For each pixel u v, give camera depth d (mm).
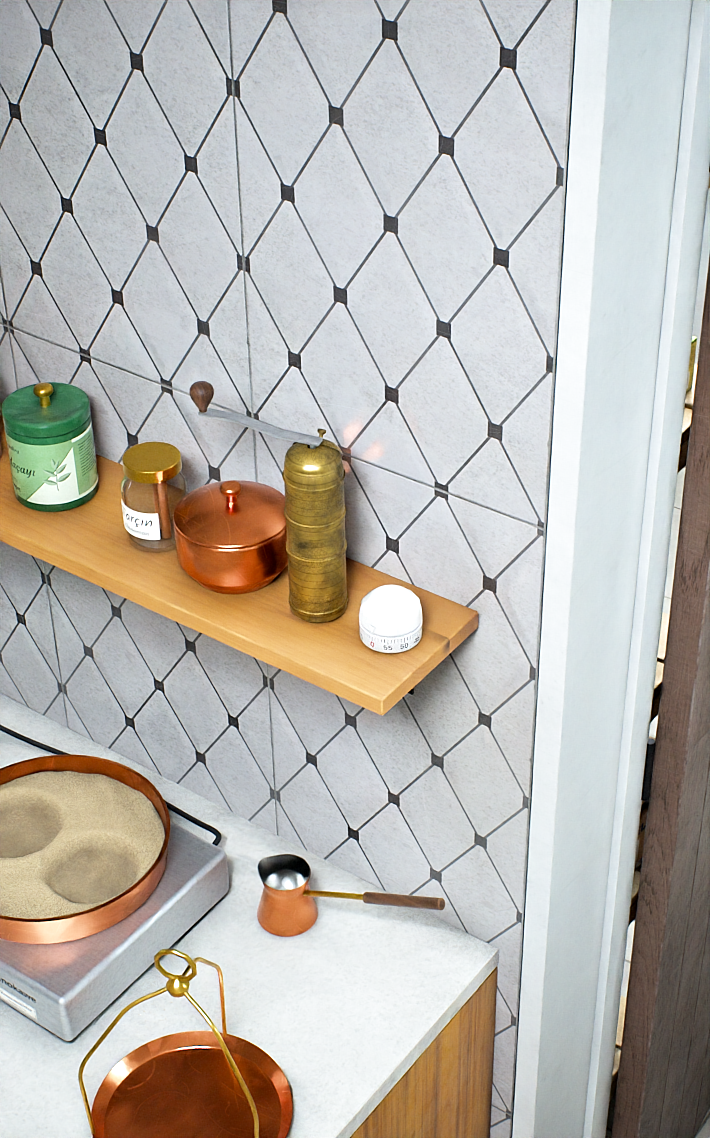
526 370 1629
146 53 1709
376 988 2046
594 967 2213
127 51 1722
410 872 2120
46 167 1874
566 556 1716
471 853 2033
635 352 1664
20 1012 2004
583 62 1434
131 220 1838
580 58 1434
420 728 1975
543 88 1468
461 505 1764
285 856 2115
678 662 2002
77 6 1731
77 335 1983
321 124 1626
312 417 1827
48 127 1841
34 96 1830
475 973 2062
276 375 1827
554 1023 2161
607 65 1424
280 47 1609
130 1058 1957
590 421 1635
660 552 1865
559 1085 2265
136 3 1684
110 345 1958
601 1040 2304
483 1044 2161
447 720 1941
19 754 2368
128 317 1917
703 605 1942
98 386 2006
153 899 2049
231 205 1743
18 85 1836
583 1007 2233
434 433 1737
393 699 1732
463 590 1824
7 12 1792
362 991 2043
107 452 2057
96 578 1892
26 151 1879
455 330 1655
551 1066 2210
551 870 1966
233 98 1672
